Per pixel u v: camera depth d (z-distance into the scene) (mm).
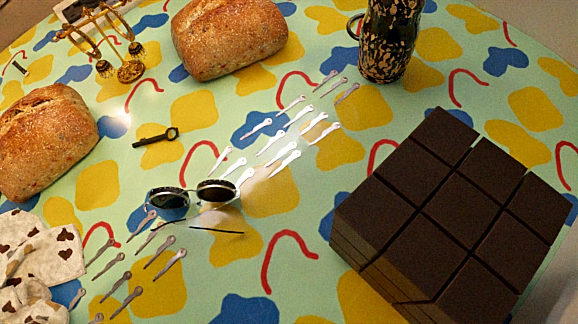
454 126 267
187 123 493
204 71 488
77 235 420
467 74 472
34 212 454
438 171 250
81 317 373
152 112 513
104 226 428
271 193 421
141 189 448
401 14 360
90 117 475
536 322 265
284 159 442
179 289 378
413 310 272
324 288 359
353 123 455
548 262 335
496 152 251
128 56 588
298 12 582
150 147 480
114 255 407
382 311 340
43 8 2283
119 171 467
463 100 451
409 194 245
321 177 423
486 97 449
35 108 425
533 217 223
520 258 211
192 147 471
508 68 469
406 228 233
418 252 224
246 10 463
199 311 363
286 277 370
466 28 518
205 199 411
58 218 444
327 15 569
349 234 260
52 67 611
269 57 536
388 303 343
